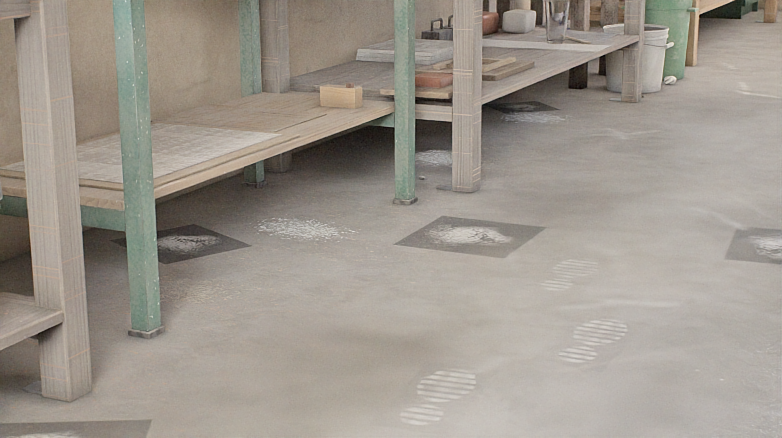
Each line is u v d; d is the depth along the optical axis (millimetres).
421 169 3826
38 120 2044
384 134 4341
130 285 2441
